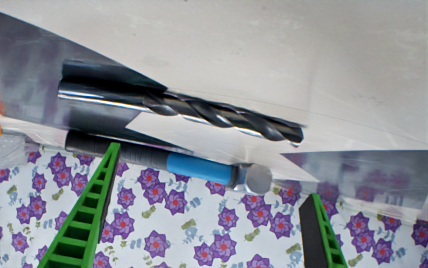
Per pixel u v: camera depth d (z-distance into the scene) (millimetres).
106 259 872
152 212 818
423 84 87
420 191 270
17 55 152
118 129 362
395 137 151
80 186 858
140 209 825
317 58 98
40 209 901
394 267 676
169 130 312
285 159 326
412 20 59
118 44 126
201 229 792
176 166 447
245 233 765
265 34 93
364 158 221
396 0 55
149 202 815
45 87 215
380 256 682
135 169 811
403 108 112
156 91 188
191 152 447
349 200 569
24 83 209
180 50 121
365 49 81
